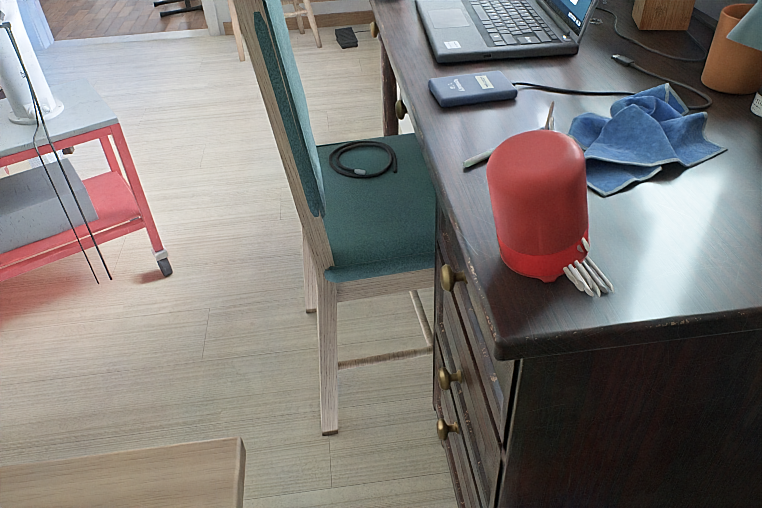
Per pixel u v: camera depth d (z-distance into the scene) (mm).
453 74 932
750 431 658
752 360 575
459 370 857
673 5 1006
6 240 1488
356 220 1087
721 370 579
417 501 1178
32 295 1705
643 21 1029
